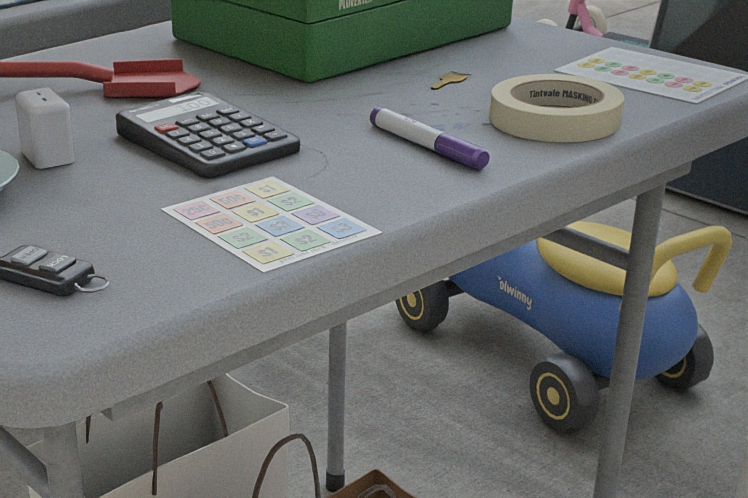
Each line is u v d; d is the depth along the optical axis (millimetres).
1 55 1350
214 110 1052
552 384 1877
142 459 1513
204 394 1549
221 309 775
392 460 1854
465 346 2149
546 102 1082
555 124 997
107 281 789
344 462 1853
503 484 1791
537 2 4207
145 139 1016
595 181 983
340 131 1045
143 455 1511
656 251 1708
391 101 1110
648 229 1191
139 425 1489
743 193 2534
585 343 1850
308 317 828
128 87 1136
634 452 1850
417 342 2167
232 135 1000
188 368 775
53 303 782
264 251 836
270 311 802
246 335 796
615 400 1291
